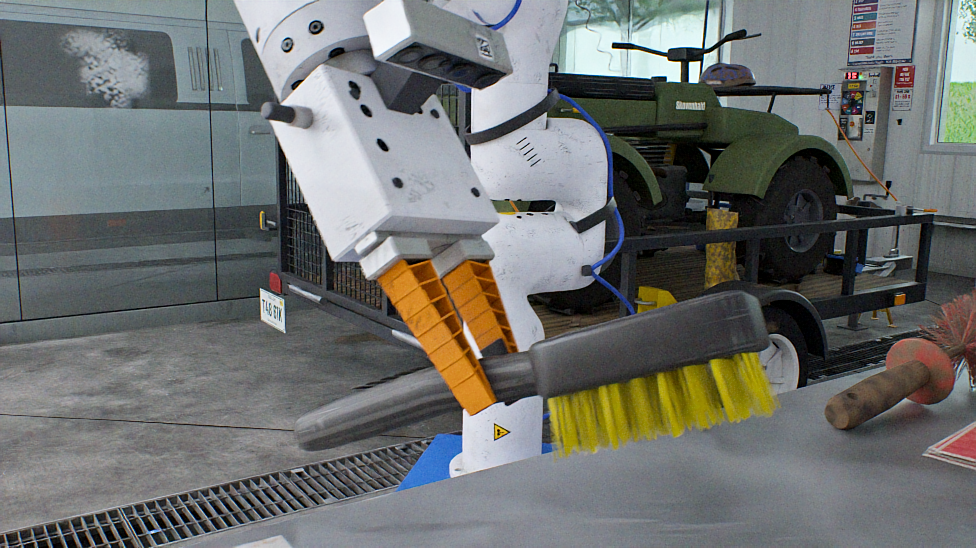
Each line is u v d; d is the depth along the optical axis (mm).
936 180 6848
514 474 614
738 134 3731
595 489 591
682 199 3738
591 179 966
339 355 4163
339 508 556
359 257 426
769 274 3609
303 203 3478
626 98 3541
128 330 4584
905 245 7106
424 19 403
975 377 876
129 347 4246
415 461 2892
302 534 520
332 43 438
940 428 724
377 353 4210
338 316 3302
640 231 3110
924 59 6847
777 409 766
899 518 555
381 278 412
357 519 541
